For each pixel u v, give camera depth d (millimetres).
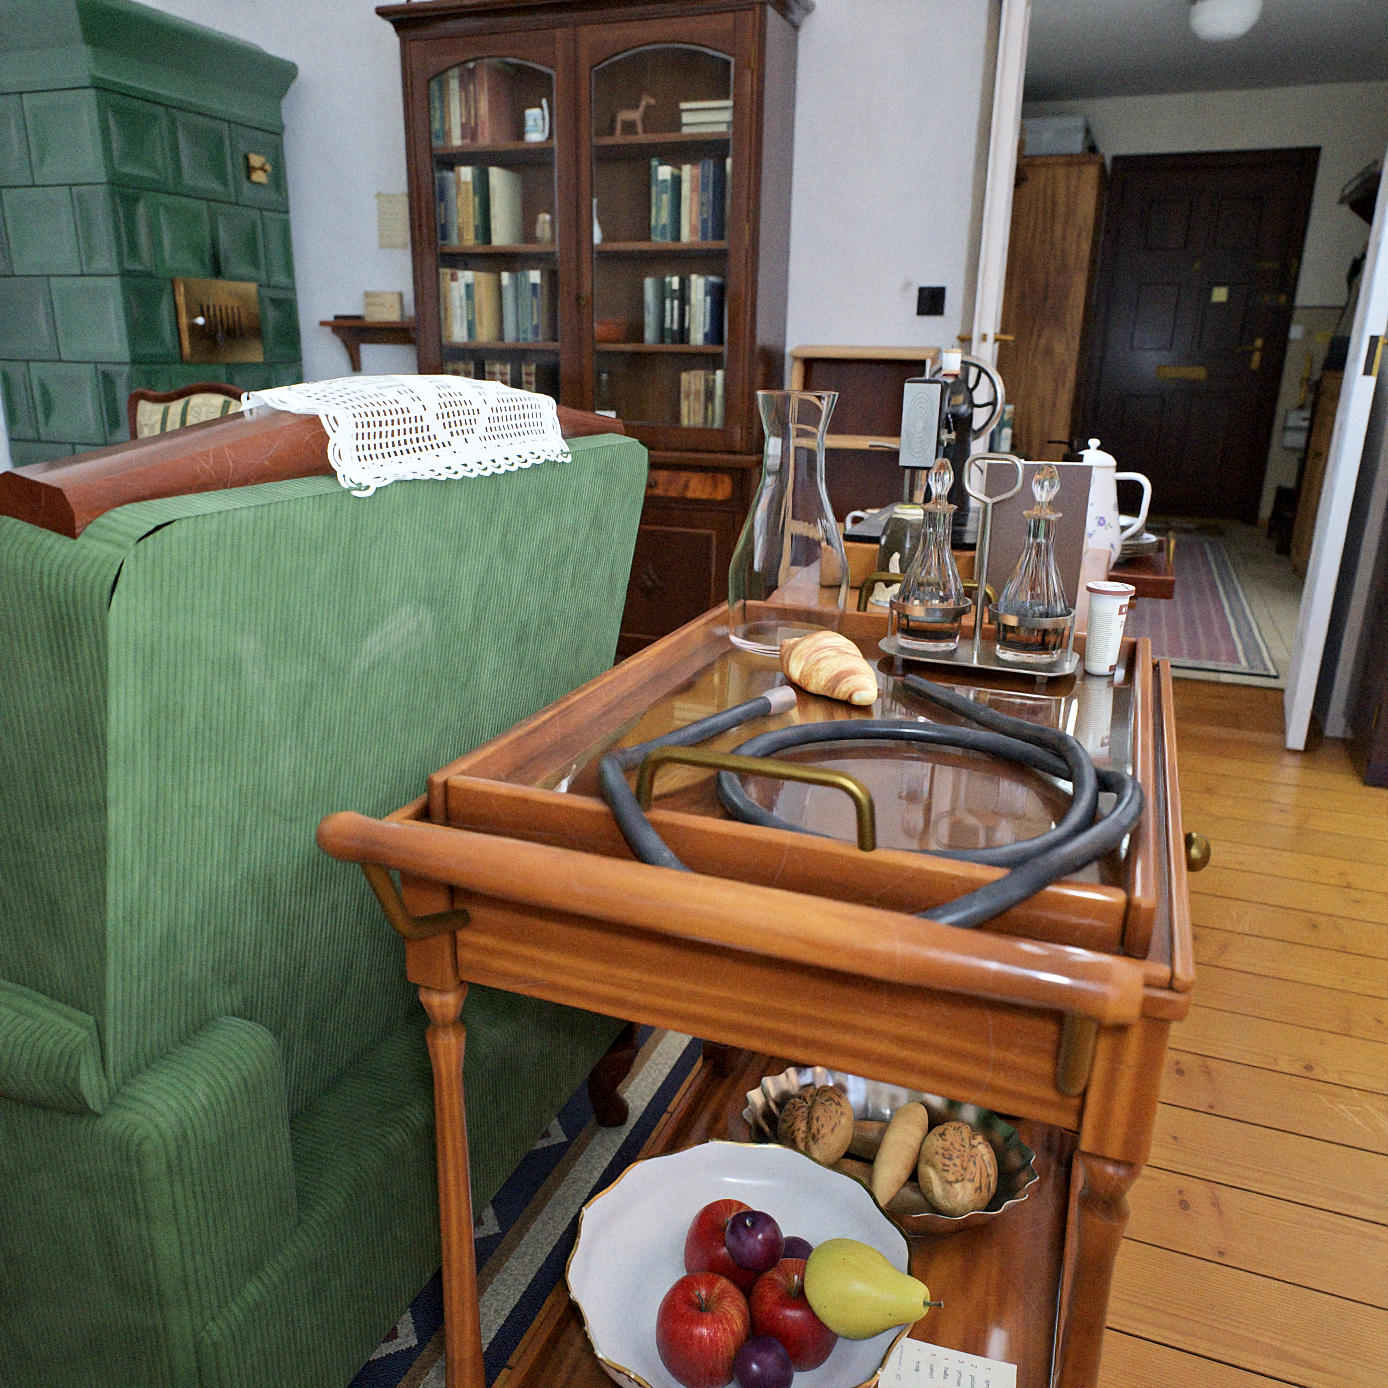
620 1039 1484
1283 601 4829
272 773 789
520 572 1047
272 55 3542
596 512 1166
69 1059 706
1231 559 5804
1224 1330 1218
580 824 611
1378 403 3007
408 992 1103
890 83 3080
